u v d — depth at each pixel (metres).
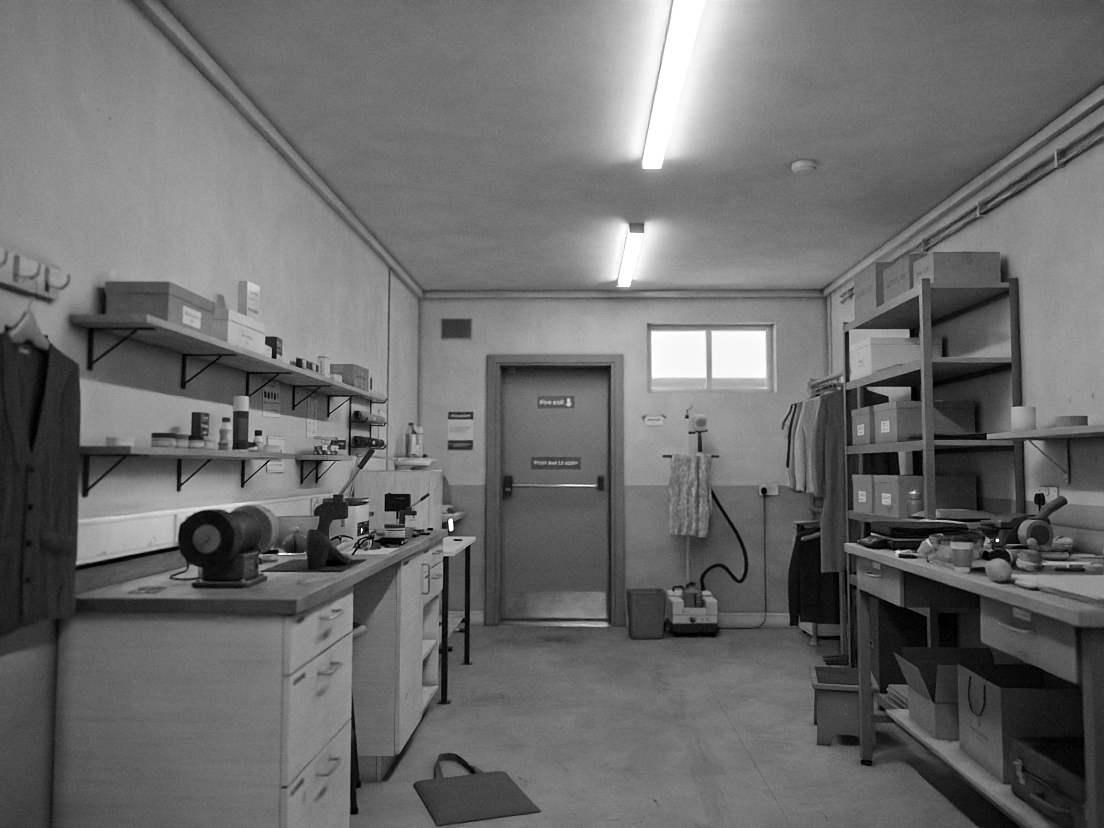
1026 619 2.302
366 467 5.361
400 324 6.367
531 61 3.057
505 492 7.133
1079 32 2.846
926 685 3.611
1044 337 3.705
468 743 3.959
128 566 2.507
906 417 4.304
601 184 4.386
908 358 4.690
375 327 5.595
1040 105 3.420
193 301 2.530
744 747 3.909
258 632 2.185
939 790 3.393
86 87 2.330
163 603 2.176
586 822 3.081
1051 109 3.458
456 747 3.902
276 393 3.775
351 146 3.871
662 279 6.603
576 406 7.203
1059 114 3.507
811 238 5.413
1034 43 2.921
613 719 4.339
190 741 2.173
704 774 3.565
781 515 6.901
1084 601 2.127
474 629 6.734
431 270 6.314
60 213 2.214
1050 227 3.658
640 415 6.980
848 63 3.068
